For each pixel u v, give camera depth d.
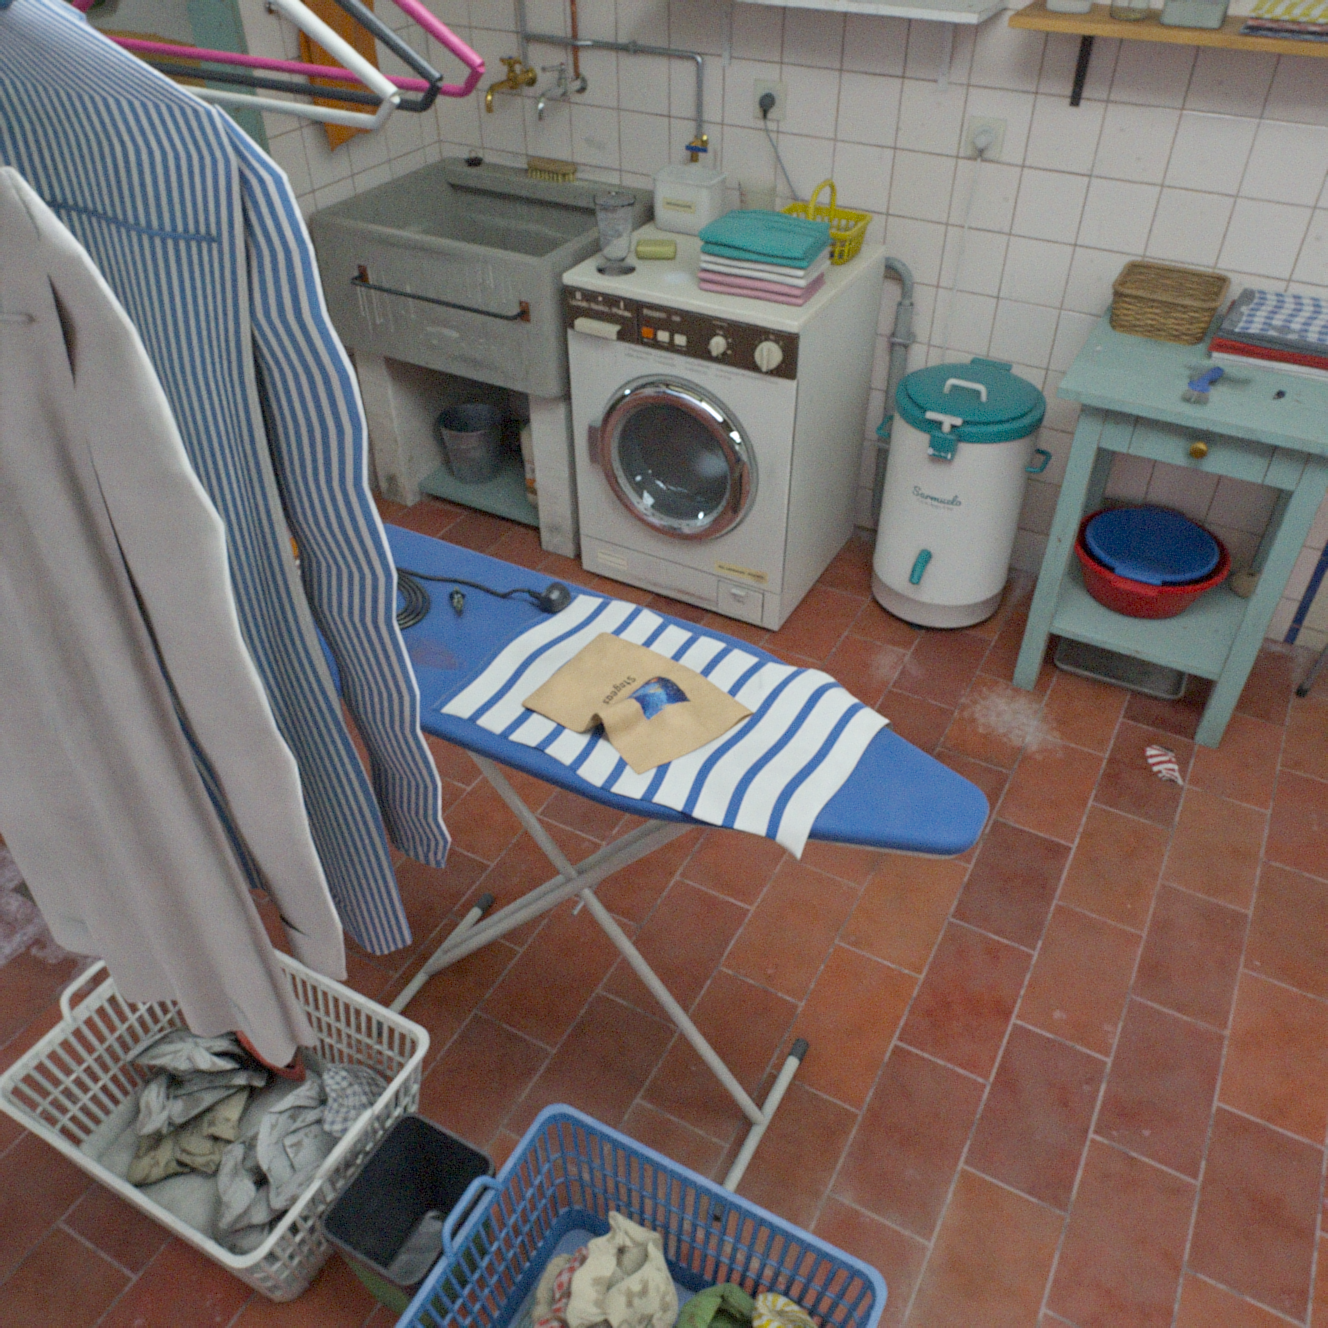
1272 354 2.284
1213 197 2.423
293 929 0.891
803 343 2.447
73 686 0.749
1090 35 2.348
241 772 0.756
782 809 1.267
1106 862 2.349
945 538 2.745
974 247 2.726
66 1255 1.748
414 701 0.851
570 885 1.695
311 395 0.696
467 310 2.724
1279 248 2.417
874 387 3.065
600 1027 2.053
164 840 0.848
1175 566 2.749
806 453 2.690
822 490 2.891
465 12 3.023
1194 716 2.696
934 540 2.758
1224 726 2.561
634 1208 1.677
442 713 1.398
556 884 1.812
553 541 3.210
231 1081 1.877
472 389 3.527
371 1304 1.692
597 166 3.094
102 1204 1.808
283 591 0.811
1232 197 2.406
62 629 0.723
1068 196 2.561
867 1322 1.436
